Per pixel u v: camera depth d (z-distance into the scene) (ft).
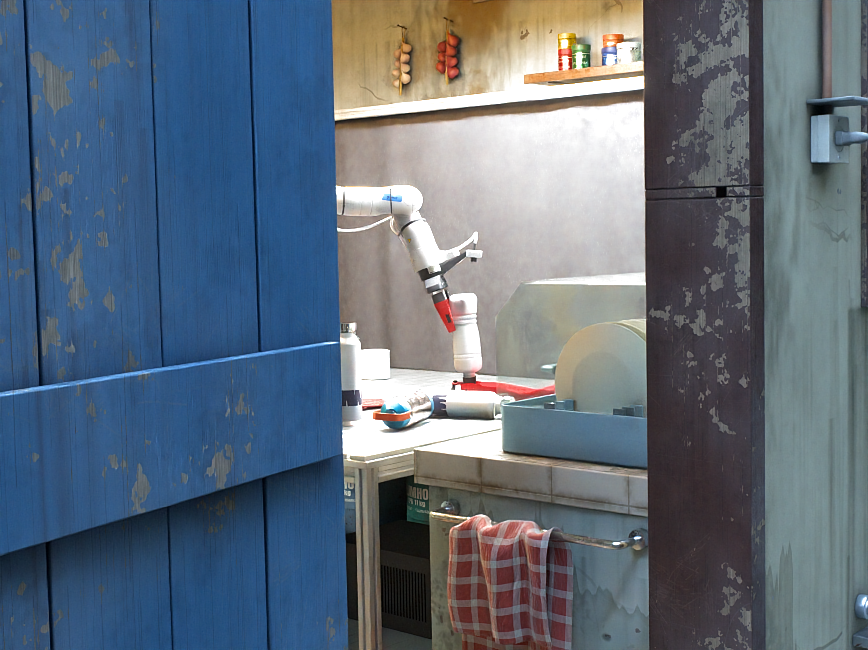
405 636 10.244
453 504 7.590
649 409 6.360
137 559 3.057
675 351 6.244
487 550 7.029
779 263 6.257
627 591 6.903
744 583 6.086
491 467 7.416
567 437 7.271
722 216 6.036
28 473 2.705
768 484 6.236
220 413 3.263
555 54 14.284
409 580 10.258
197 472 3.187
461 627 7.306
